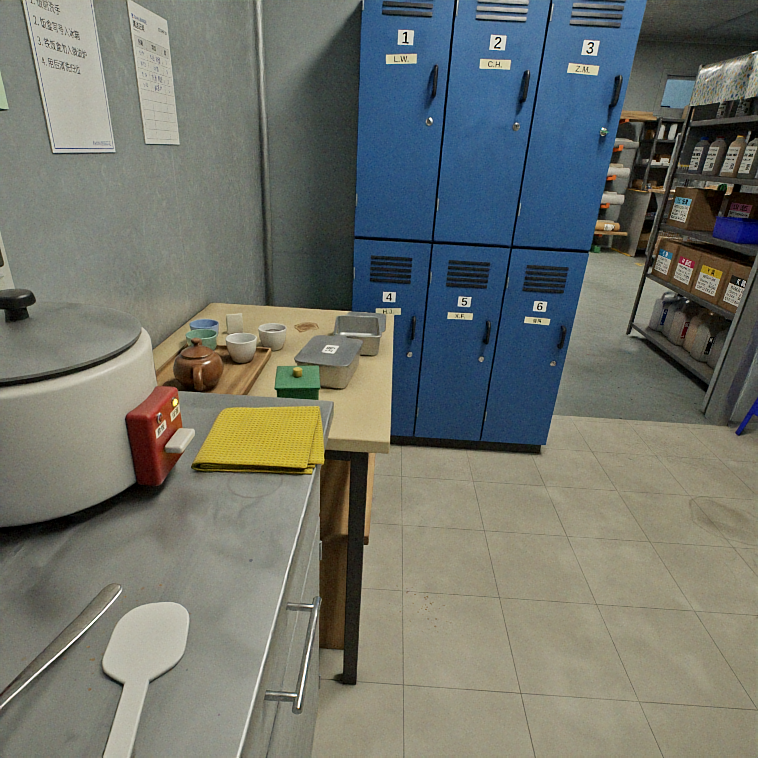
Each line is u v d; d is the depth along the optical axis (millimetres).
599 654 1385
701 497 2071
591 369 3294
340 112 2113
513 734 1181
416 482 2060
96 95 979
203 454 651
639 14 1579
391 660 1335
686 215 3377
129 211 1134
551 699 1262
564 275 1926
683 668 1360
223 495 599
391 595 1530
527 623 1464
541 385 2127
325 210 2281
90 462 522
